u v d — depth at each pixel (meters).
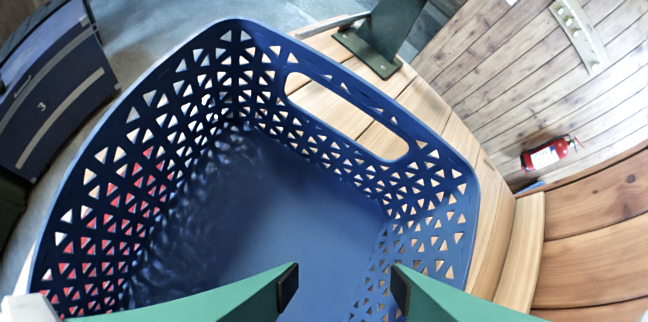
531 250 0.237
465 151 0.317
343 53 0.288
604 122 0.545
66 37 0.308
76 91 0.540
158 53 1.052
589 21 0.327
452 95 1.355
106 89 0.746
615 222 0.108
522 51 0.799
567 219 0.211
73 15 0.309
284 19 1.544
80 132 0.703
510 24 0.748
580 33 0.422
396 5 0.236
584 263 0.136
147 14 1.101
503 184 0.341
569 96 0.701
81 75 0.522
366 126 0.254
